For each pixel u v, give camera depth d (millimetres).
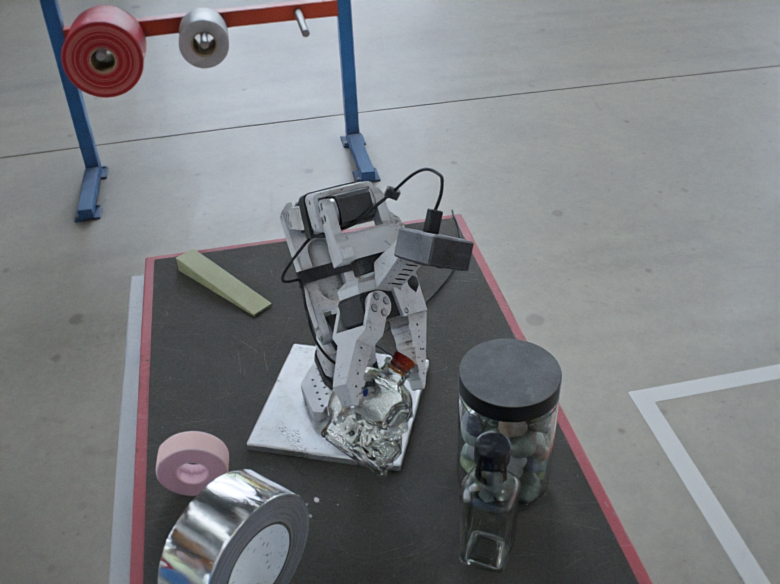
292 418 905
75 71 2711
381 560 771
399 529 798
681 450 1985
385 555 775
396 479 848
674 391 2146
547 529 792
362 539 790
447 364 984
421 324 692
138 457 886
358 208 677
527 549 775
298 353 991
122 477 897
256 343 1026
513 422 729
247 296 1090
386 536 792
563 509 810
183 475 827
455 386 954
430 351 1004
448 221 1234
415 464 863
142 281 1187
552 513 807
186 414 931
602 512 805
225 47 2817
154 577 762
